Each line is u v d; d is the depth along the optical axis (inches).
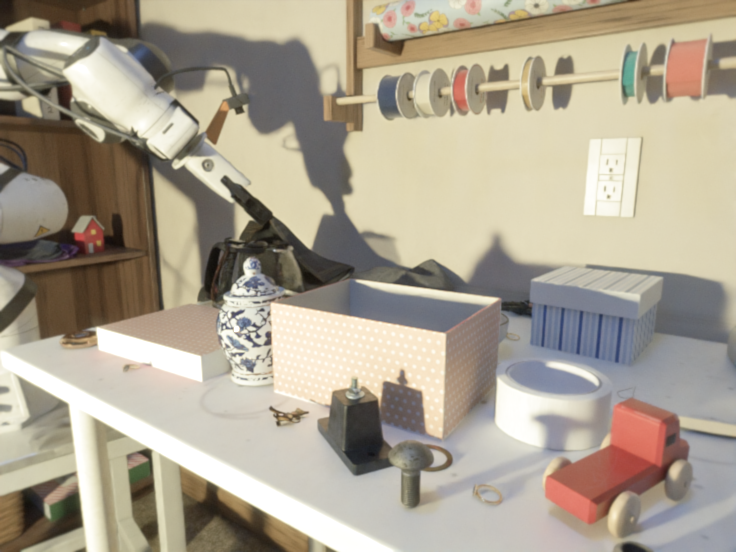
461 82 30.62
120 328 26.52
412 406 18.17
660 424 14.09
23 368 25.30
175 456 18.11
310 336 20.17
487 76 33.86
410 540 13.04
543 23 30.60
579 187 31.61
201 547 54.94
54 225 34.45
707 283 28.48
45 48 34.12
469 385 19.50
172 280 59.18
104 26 56.56
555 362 20.10
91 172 62.80
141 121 29.89
